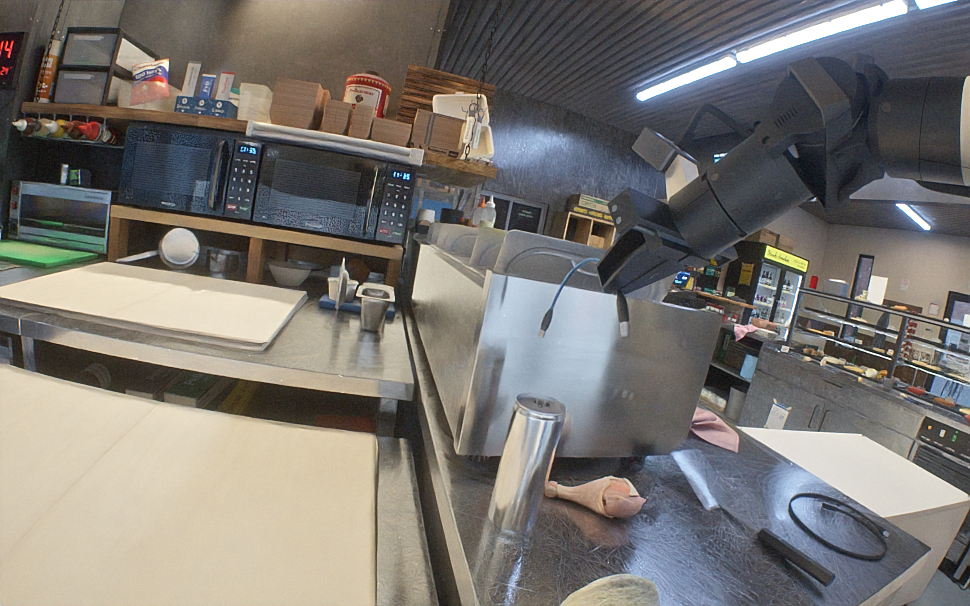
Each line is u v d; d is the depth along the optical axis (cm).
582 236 477.9
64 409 50.2
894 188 220.5
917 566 39.9
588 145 481.4
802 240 616.0
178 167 118.8
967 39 119.0
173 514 40.9
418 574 46.5
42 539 27.6
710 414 89.8
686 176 29.4
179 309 86.6
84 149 148.6
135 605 27.0
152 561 33.0
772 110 21.3
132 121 121.1
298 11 170.4
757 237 529.3
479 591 33.8
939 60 146.5
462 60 374.9
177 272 129.4
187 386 82.6
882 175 18.7
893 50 162.7
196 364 70.0
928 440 166.7
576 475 58.8
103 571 28.6
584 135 477.5
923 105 13.4
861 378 220.5
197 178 121.7
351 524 50.5
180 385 82.1
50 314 63.3
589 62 326.8
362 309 111.2
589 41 289.7
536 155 467.5
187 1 152.0
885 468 131.7
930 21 125.0
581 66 340.5
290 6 168.6
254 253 135.8
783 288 536.3
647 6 221.2
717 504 54.2
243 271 157.5
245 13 162.9
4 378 49.1
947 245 417.0
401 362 93.6
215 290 111.9
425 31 189.6
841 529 48.4
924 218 402.2
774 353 292.8
